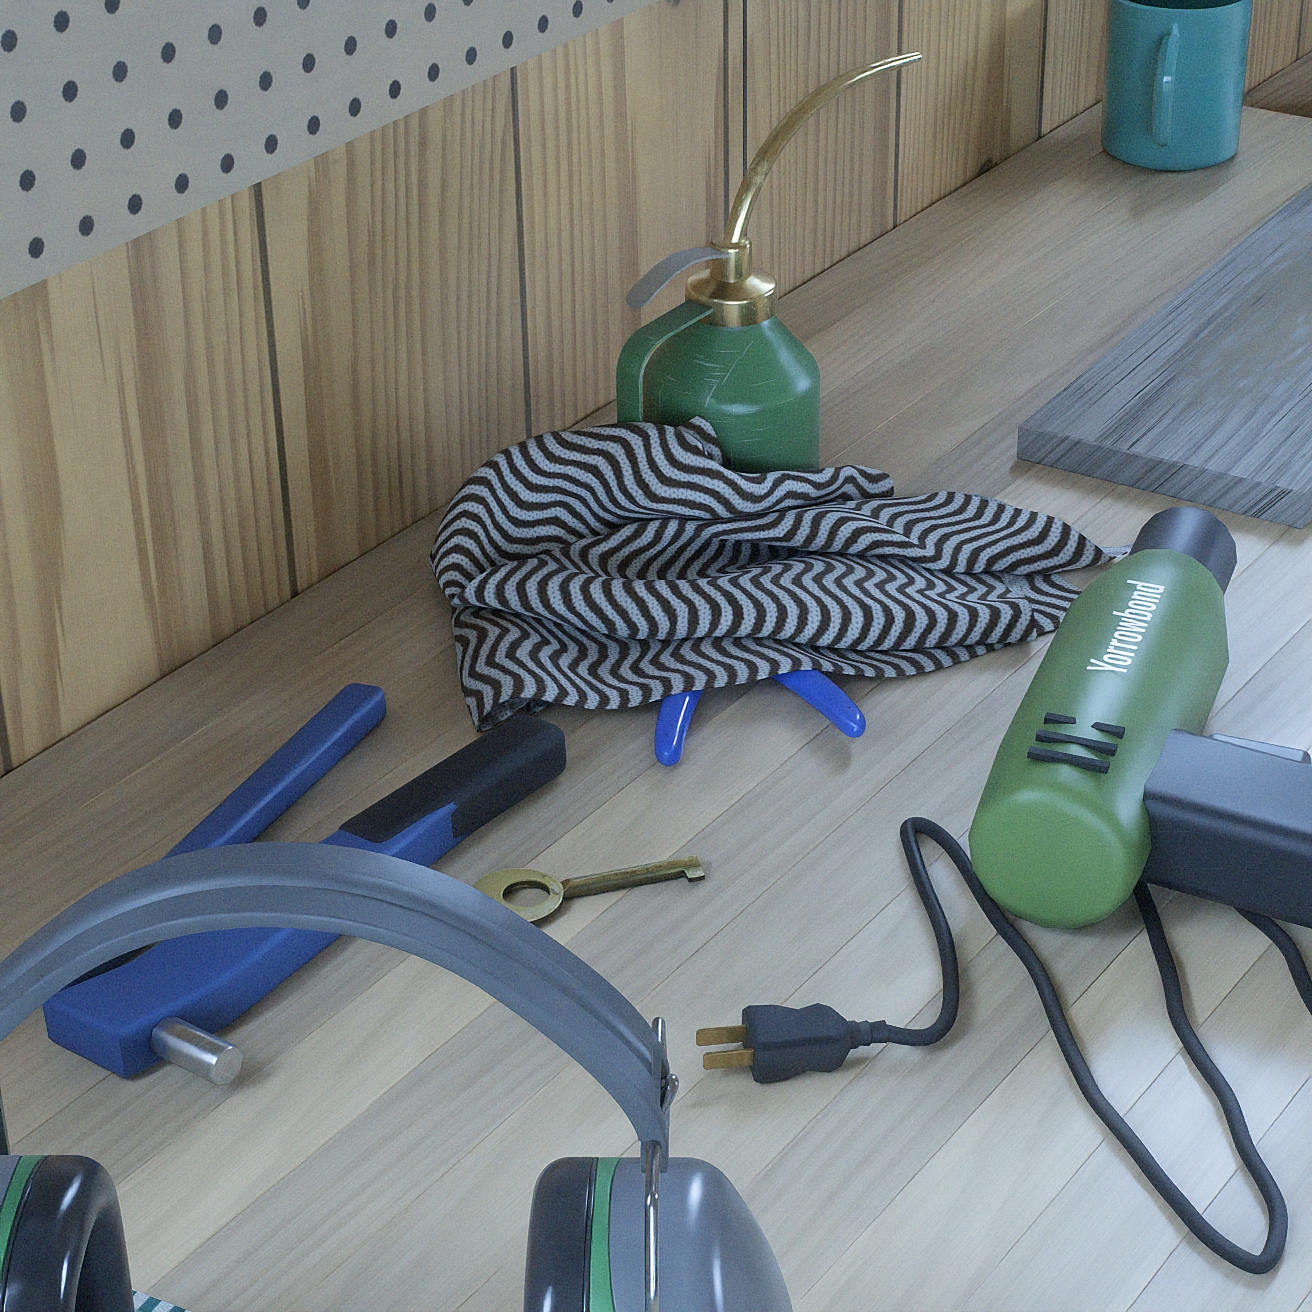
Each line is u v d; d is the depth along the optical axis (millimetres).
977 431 1368
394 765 1117
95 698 1151
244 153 1096
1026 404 1393
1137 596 1087
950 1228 881
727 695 1159
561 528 1232
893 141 1571
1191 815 991
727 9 1397
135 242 1098
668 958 1004
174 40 1048
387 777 1110
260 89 1094
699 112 1402
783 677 1154
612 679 1159
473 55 1197
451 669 1181
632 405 1222
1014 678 1167
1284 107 1934
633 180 1370
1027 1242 875
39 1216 722
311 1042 966
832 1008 956
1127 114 1656
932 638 1178
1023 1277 861
